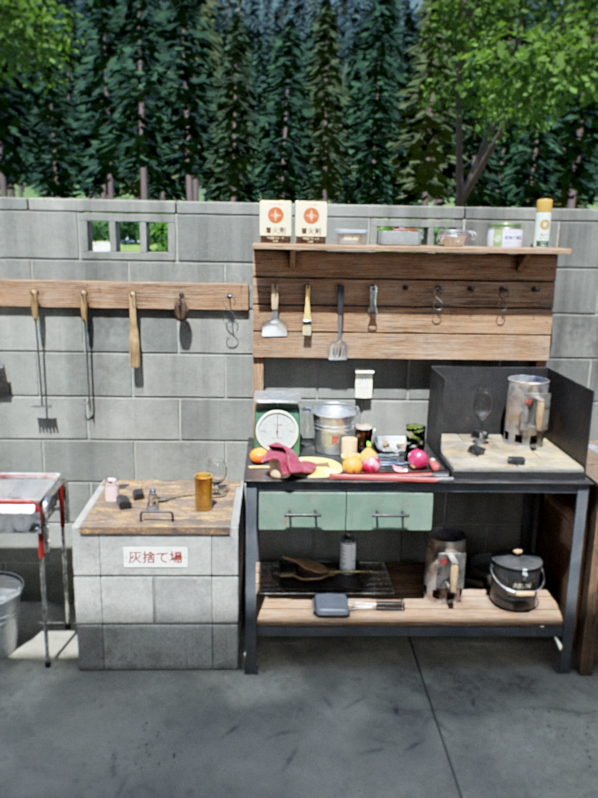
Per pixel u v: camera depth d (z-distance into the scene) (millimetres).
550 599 3126
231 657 2949
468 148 48817
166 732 2596
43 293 3129
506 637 3242
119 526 2805
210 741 2555
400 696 2819
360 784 2372
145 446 3316
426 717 2701
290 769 2431
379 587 3199
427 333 3244
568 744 2577
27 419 3271
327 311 3131
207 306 3164
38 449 3302
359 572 3242
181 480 3325
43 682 2865
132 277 3149
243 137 49499
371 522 2811
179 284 3139
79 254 3126
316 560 3374
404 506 2801
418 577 3298
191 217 3102
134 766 2432
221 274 3158
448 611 3010
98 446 3308
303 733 2603
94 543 2823
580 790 2368
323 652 3098
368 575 3307
